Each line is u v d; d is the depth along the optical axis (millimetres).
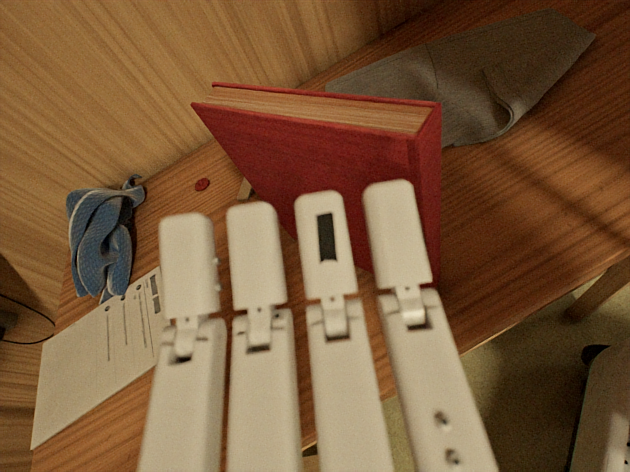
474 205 335
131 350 385
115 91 493
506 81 407
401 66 516
